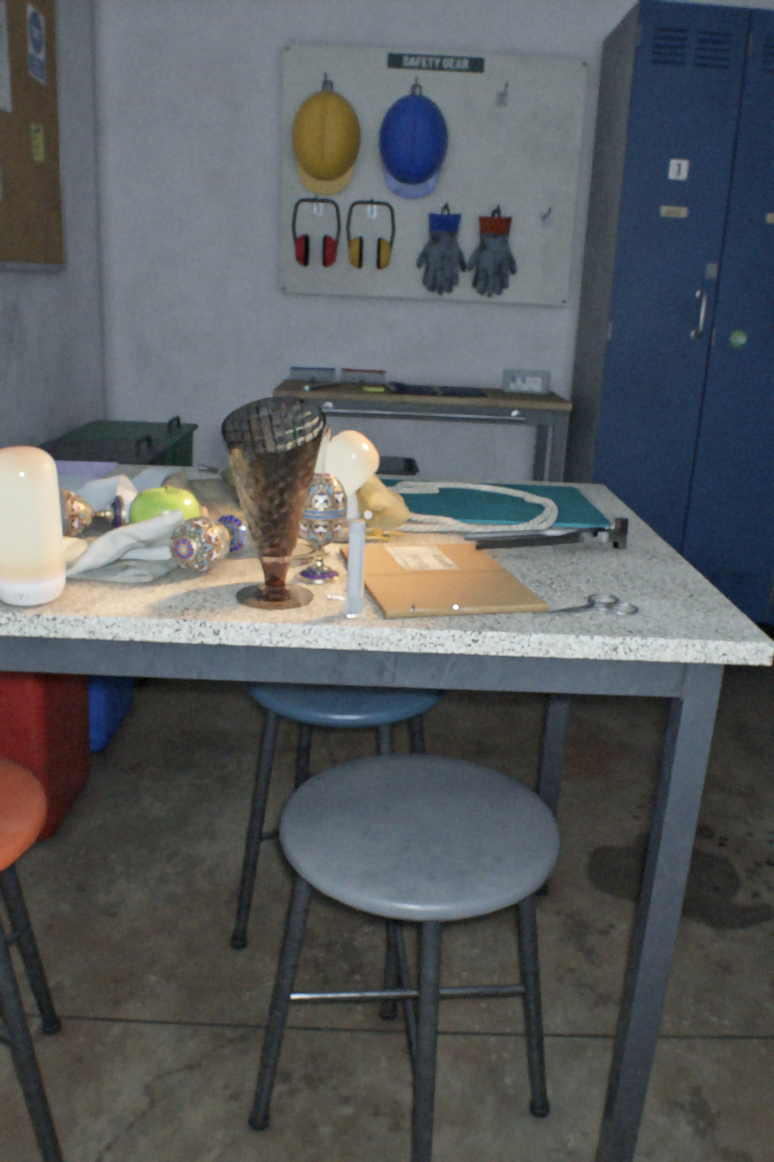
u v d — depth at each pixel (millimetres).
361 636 820
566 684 871
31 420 2455
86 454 2297
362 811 1047
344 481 1048
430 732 2253
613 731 2299
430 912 900
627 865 1752
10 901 1181
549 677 869
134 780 1973
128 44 2781
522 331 3056
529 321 3046
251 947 1490
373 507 1086
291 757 2103
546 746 1562
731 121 2441
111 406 3126
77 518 1030
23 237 2290
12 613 812
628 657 827
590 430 2788
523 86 2806
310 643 822
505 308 3033
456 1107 1206
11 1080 1208
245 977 1424
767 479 2746
